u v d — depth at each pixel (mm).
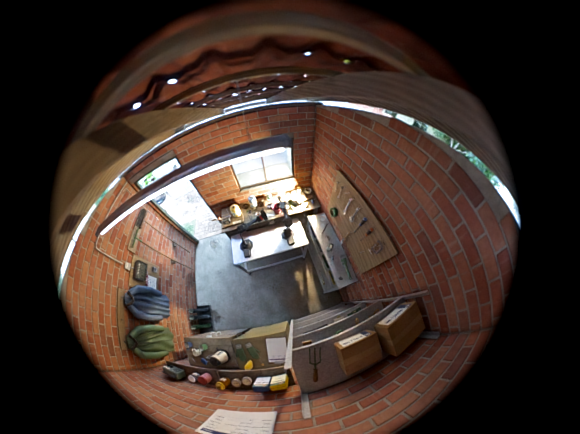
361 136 786
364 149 820
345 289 1833
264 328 1583
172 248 1918
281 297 2138
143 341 580
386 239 836
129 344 383
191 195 3810
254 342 1076
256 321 1925
